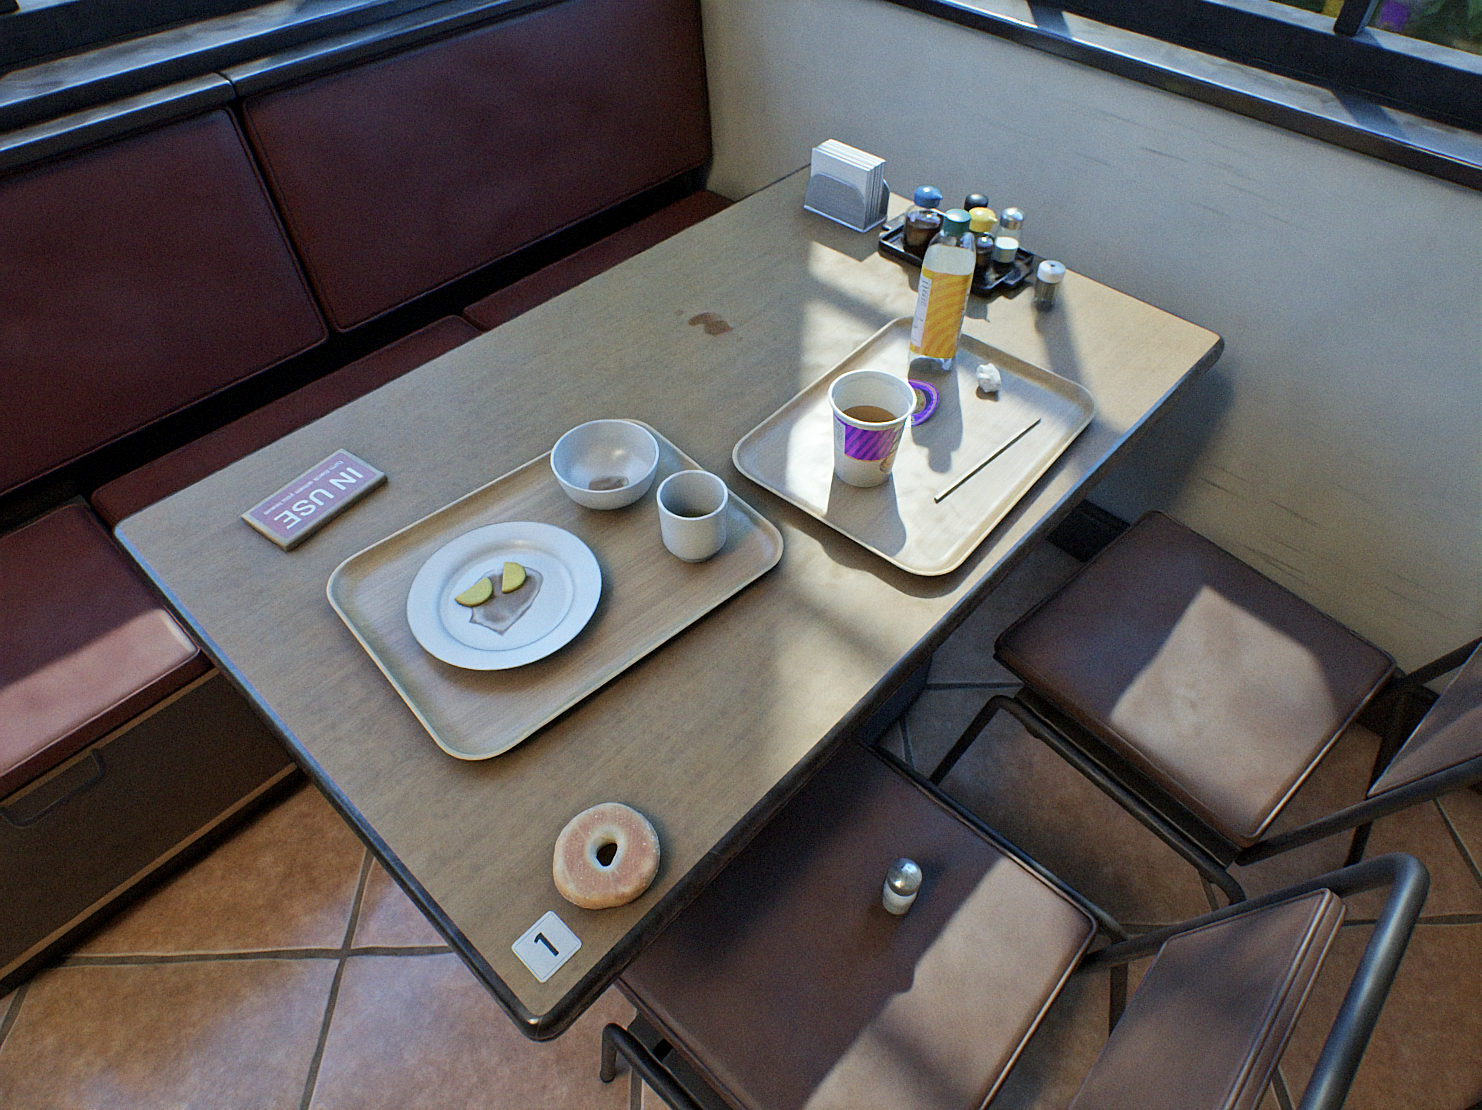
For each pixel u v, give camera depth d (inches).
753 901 39.16
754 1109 34.36
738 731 33.50
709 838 30.79
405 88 58.53
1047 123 59.20
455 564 37.52
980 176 64.60
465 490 41.39
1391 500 57.33
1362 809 37.09
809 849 40.73
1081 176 59.58
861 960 37.80
